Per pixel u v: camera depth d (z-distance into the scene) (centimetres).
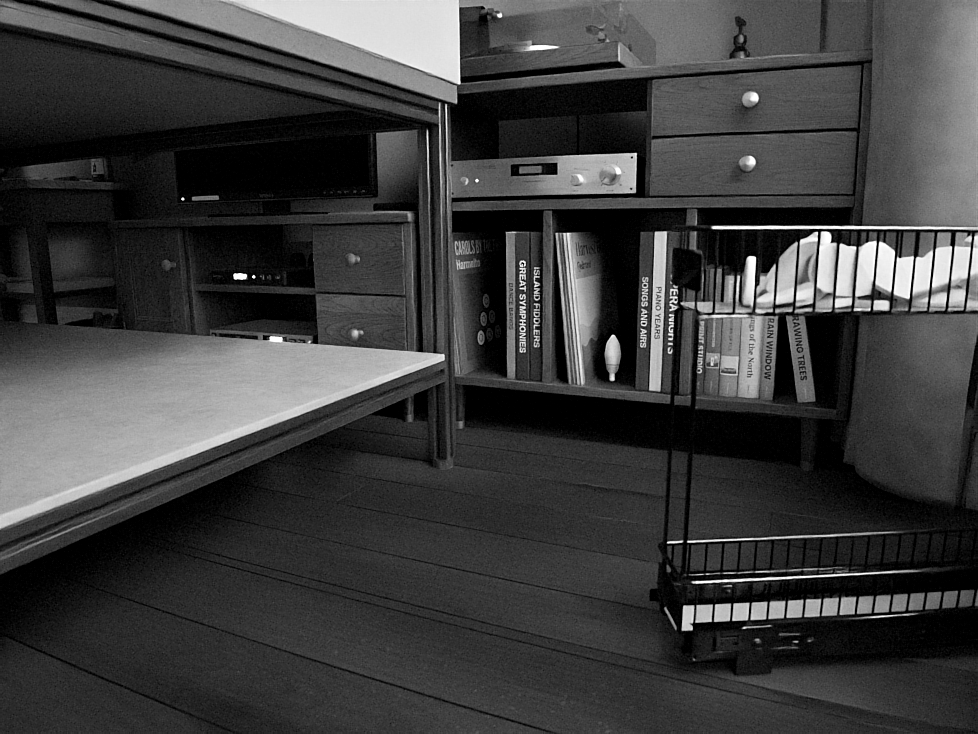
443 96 122.5
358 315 165.0
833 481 128.6
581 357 145.7
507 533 109.2
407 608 87.9
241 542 106.5
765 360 131.6
